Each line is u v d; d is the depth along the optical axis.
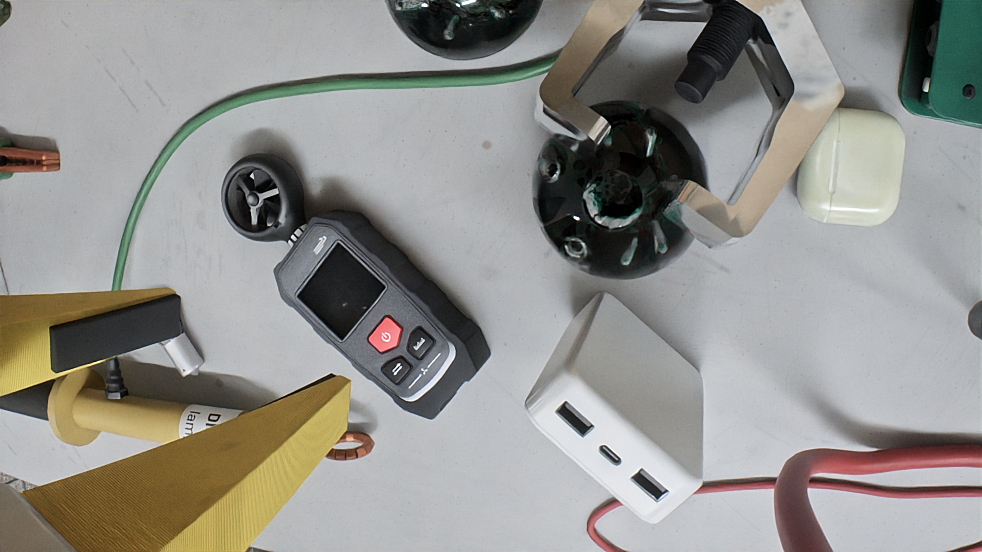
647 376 0.266
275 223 0.376
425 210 0.370
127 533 0.074
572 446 0.226
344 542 0.370
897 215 0.285
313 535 0.377
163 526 0.077
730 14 0.284
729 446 0.302
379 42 0.388
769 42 0.275
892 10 0.294
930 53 0.269
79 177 0.461
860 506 0.272
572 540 0.324
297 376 0.390
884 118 0.276
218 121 0.422
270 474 0.099
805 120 0.257
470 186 0.363
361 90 0.389
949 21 0.244
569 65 0.277
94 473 0.085
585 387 0.228
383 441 0.367
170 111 0.436
